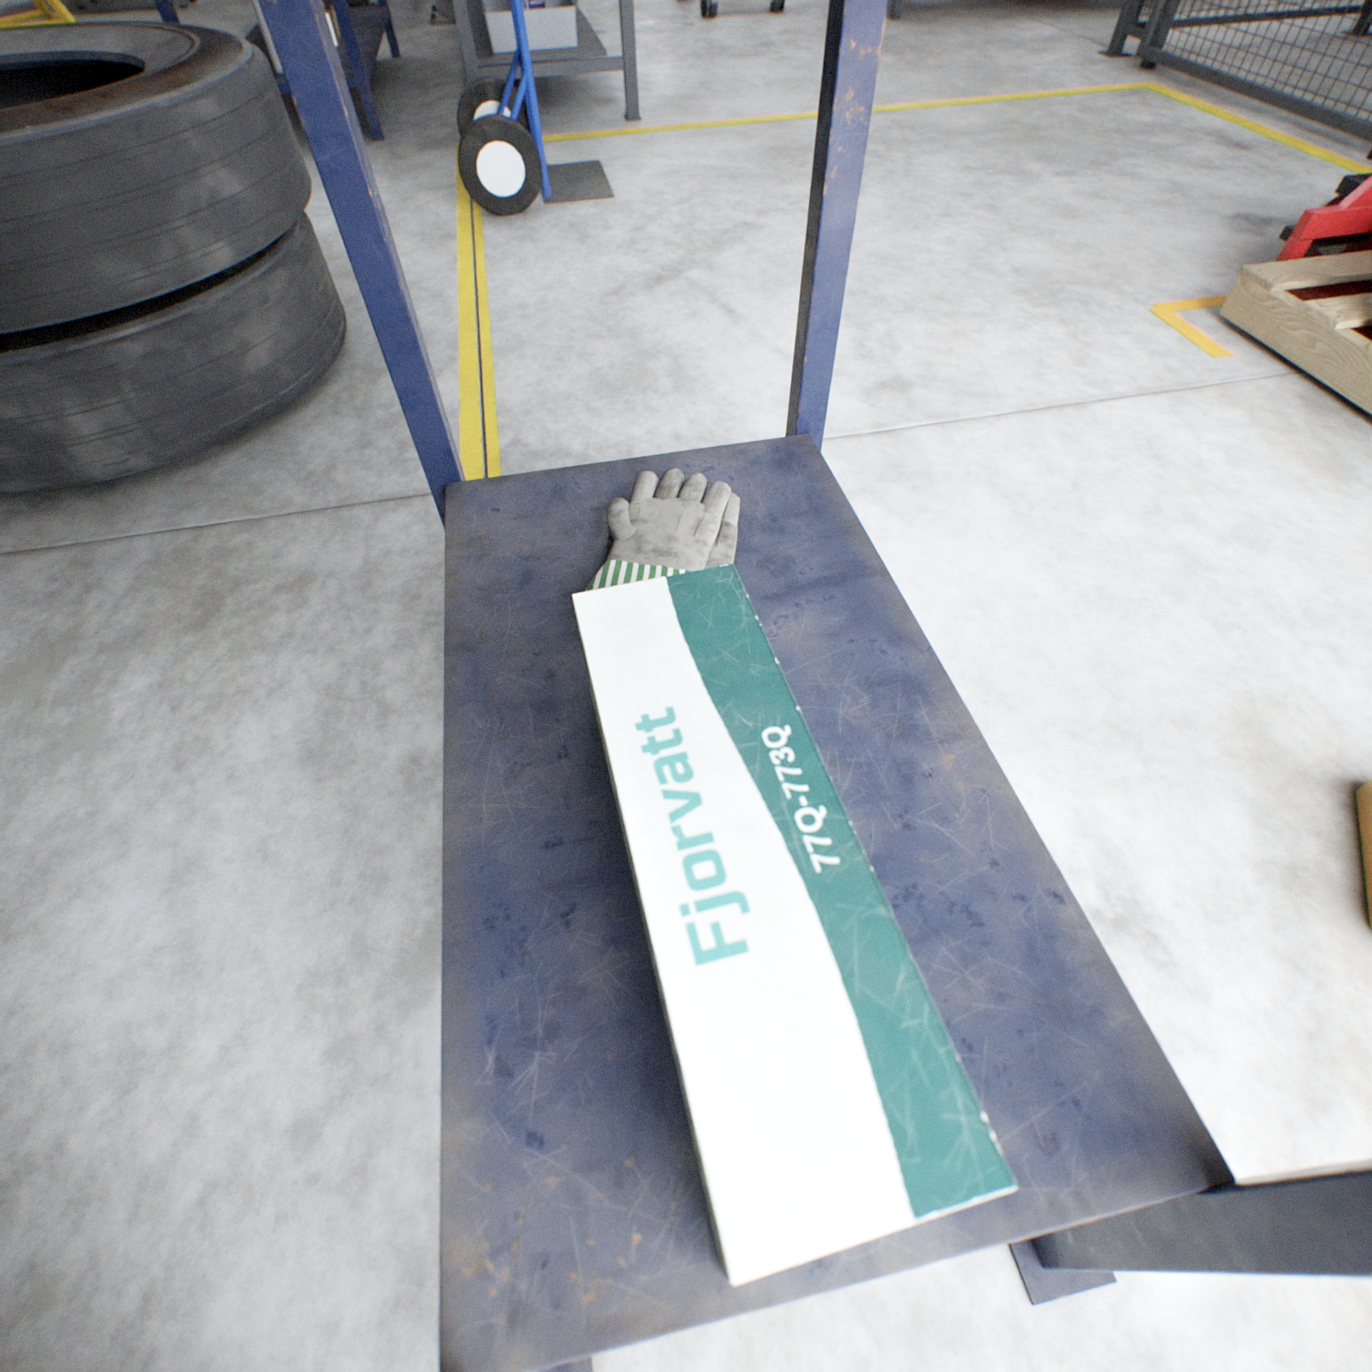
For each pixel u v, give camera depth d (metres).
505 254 2.106
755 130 2.819
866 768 0.599
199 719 1.051
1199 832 0.899
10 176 1.070
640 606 0.544
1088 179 2.380
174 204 1.223
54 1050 0.773
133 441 1.365
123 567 1.269
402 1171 0.697
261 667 1.112
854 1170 0.318
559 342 1.756
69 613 1.199
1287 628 1.110
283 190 1.416
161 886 0.889
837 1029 0.355
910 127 2.793
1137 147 2.573
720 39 3.883
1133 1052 0.461
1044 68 3.316
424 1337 0.621
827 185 0.703
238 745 1.020
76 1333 0.628
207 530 1.329
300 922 0.855
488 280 1.994
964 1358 0.604
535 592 0.743
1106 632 1.114
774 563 0.762
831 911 0.392
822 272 0.766
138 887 0.889
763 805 0.434
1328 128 2.656
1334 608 1.134
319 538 1.306
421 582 1.225
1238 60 3.319
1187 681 1.050
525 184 2.244
